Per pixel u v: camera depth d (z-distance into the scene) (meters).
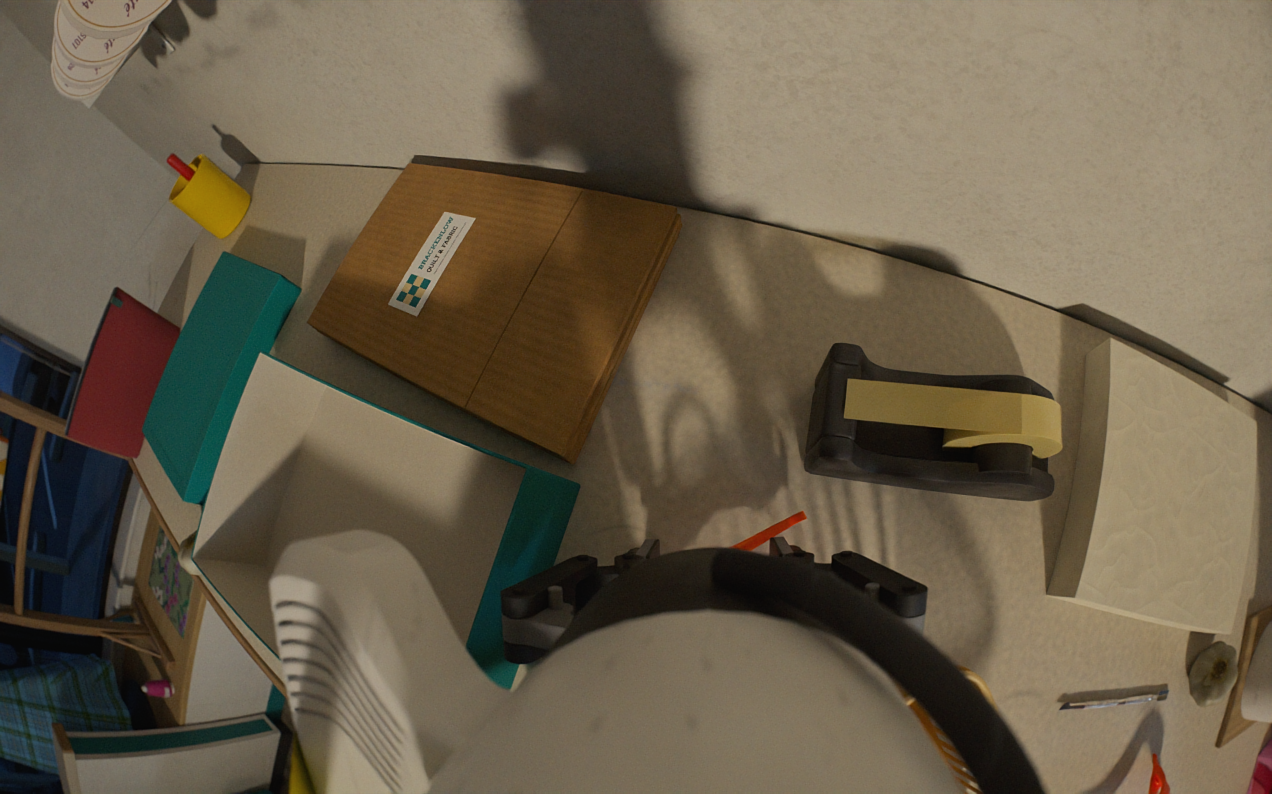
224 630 0.877
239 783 0.739
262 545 0.290
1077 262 0.193
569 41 0.226
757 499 0.242
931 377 0.210
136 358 0.386
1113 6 0.076
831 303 0.274
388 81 0.306
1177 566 0.121
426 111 0.331
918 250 0.264
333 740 0.051
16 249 0.478
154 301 0.932
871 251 0.282
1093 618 0.153
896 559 0.209
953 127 0.175
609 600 0.082
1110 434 0.169
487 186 0.343
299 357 0.366
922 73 0.159
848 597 0.054
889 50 0.158
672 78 0.228
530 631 0.129
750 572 0.068
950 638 0.183
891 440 0.215
